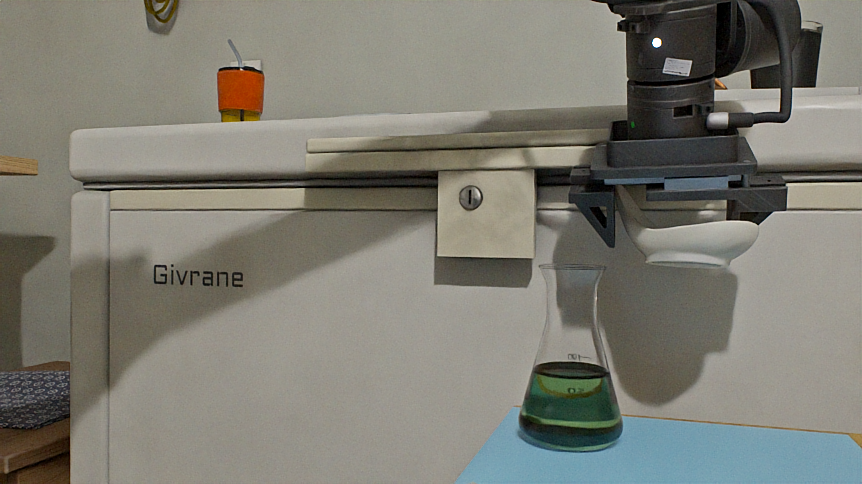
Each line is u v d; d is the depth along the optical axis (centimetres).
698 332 57.3
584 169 53.3
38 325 165.1
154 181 74.8
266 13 145.9
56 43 162.8
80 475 76.7
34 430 84.8
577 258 60.2
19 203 166.6
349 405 66.8
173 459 72.9
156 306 73.4
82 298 76.4
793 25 45.4
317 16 142.4
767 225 55.7
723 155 44.9
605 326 59.5
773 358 55.6
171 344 72.9
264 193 69.4
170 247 72.8
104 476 75.9
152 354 73.6
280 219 68.9
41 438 81.4
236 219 70.4
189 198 72.1
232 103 85.1
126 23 156.7
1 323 168.6
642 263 58.6
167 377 73.1
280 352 69.0
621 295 59.1
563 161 57.1
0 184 168.3
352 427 66.7
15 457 75.7
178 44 152.6
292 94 144.2
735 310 56.4
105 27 158.5
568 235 60.4
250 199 69.9
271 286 69.2
